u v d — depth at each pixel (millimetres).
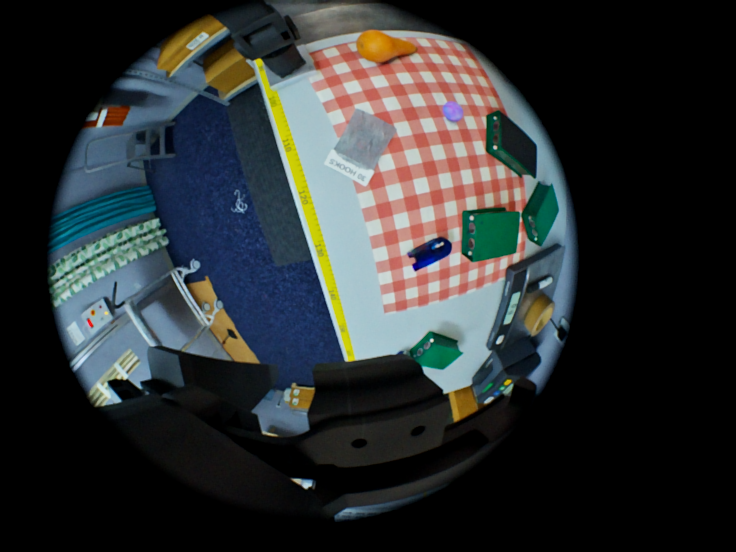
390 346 375
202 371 51
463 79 111
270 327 1748
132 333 1063
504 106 95
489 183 186
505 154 129
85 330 504
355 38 131
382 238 282
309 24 107
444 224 244
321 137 239
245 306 1711
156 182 1392
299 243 1284
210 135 1076
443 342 306
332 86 194
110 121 331
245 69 632
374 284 320
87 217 618
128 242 1179
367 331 370
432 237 258
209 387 51
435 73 129
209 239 1484
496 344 259
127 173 1128
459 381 392
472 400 339
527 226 171
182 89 728
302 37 137
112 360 697
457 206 225
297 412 1777
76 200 486
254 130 1008
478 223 185
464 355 340
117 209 974
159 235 1524
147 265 1453
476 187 199
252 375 79
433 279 285
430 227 253
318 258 325
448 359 298
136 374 903
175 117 1031
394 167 232
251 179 1167
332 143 240
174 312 1700
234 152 1108
